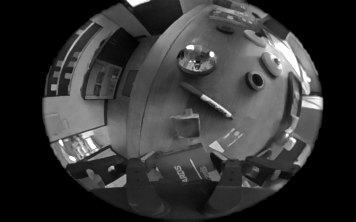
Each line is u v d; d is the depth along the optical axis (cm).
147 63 16.6
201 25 12.5
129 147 21.1
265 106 13.3
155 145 18.9
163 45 15.4
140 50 109.7
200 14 10.6
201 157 6.4
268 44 8.7
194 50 9.5
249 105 14.2
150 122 18.1
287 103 11.0
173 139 17.8
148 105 17.7
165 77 16.4
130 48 97.0
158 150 19.0
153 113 17.7
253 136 14.6
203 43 13.9
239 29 10.2
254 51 11.5
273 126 13.1
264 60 10.8
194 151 6.9
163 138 18.2
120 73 114.5
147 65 16.7
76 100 53.2
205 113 16.0
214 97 15.4
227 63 13.9
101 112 122.6
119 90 125.2
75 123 51.3
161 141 18.4
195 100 16.0
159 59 16.0
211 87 15.2
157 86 16.8
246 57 12.6
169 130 17.6
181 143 17.6
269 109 13.1
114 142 151.4
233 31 10.1
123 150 148.8
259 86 12.6
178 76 15.9
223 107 15.3
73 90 42.0
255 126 14.3
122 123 132.9
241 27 9.5
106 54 61.4
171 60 15.7
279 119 12.4
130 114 18.9
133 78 116.8
